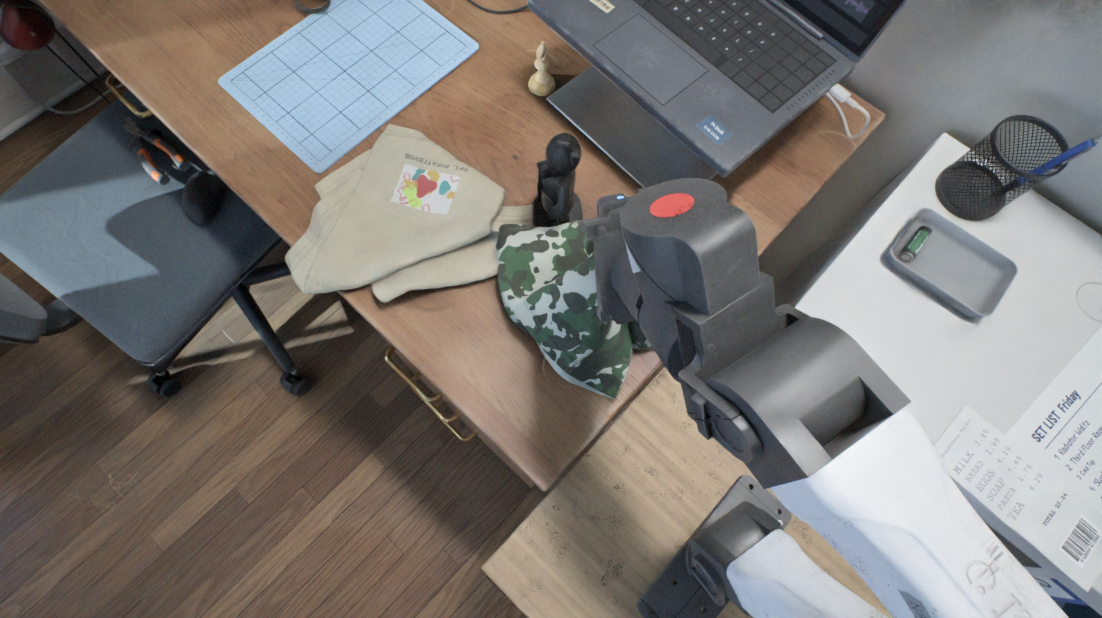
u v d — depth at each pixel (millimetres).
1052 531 581
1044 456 607
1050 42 614
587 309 561
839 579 628
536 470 620
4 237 1005
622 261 400
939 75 718
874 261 681
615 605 616
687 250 275
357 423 1374
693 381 304
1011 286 673
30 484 1317
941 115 752
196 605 1241
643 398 690
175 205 1030
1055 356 645
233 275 1018
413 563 1274
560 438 632
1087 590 564
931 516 251
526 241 664
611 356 627
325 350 1432
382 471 1338
